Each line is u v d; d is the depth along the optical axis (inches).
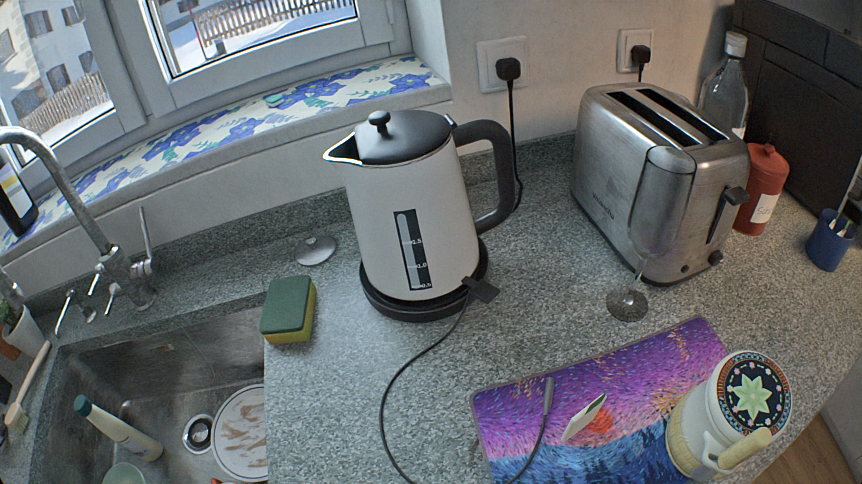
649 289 17.75
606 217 19.82
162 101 24.84
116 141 25.80
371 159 14.00
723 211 14.59
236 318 22.30
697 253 16.05
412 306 18.36
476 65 21.81
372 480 12.81
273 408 15.61
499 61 21.10
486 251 20.39
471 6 19.34
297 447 14.07
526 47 21.33
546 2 20.02
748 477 9.34
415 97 22.31
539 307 18.19
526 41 21.08
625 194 17.44
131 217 21.04
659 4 21.25
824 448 28.01
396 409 15.17
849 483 20.72
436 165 14.63
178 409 24.38
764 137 22.15
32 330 18.08
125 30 20.04
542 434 13.12
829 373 10.84
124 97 23.24
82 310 20.37
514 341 16.97
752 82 21.50
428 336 17.87
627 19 21.69
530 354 16.31
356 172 14.76
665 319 16.22
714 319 15.48
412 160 13.97
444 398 15.31
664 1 21.14
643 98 18.11
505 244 21.86
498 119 24.60
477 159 25.44
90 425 19.37
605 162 18.59
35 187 24.14
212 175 21.41
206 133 23.42
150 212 21.37
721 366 9.67
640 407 13.16
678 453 10.31
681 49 24.08
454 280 17.88
